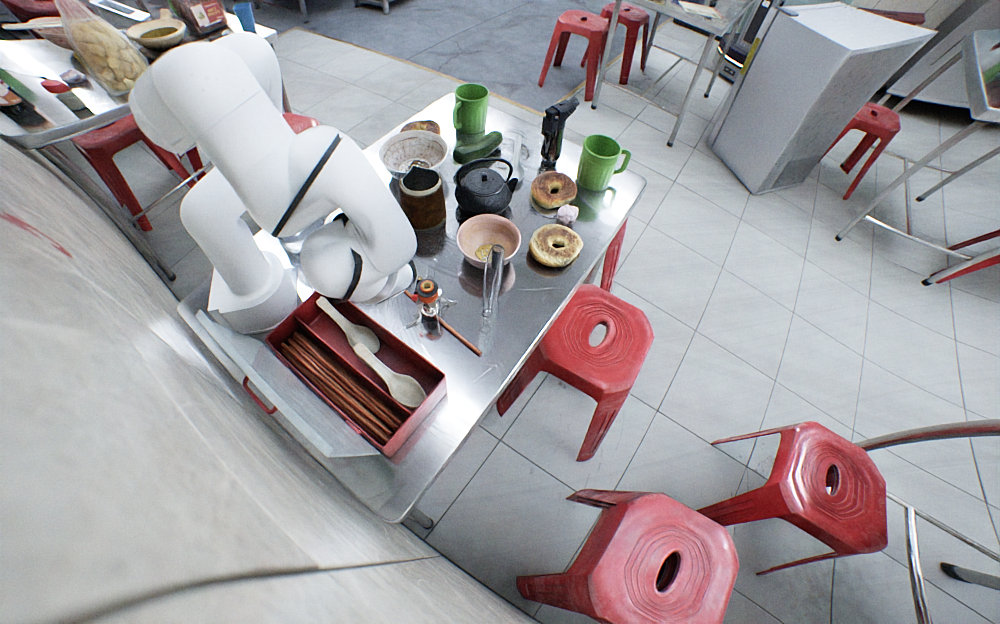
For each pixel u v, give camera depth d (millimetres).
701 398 1467
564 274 807
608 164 873
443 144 918
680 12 1714
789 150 1853
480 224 813
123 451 116
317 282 418
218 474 181
